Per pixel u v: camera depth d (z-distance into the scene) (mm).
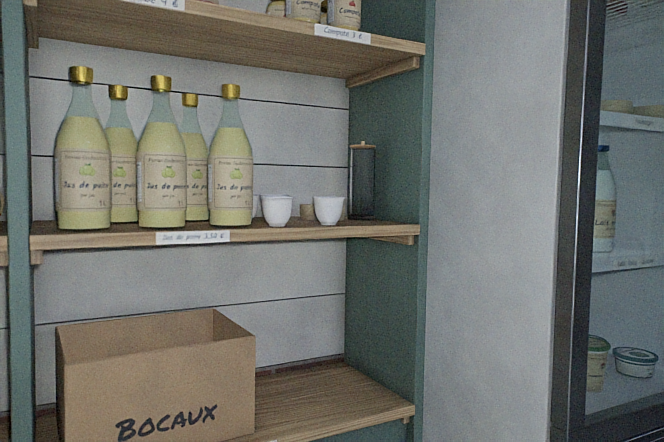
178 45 1100
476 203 1131
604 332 1466
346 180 1445
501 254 1072
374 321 1334
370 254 1345
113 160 1004
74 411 869
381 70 1256
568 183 933
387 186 1273
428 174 1170
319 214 1087
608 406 1102
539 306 992
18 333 800
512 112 1041
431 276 1268
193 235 915
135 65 1159
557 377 961
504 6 1056
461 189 1171
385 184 1280
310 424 1086
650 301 1355
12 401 802
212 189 982
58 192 855
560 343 954
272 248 1349
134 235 869
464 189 1163
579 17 910
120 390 898
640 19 1331
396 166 1239
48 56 1077
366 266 1363
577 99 915
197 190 1094
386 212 1279
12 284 791
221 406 1003
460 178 1174
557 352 960
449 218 1208
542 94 979
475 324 1141
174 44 1093
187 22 940
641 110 1206
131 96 1158
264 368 1361
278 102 1340
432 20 1146
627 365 1262
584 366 956
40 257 821
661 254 1176
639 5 1235
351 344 1437
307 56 1170
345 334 1465
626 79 1400
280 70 1321
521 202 1025
